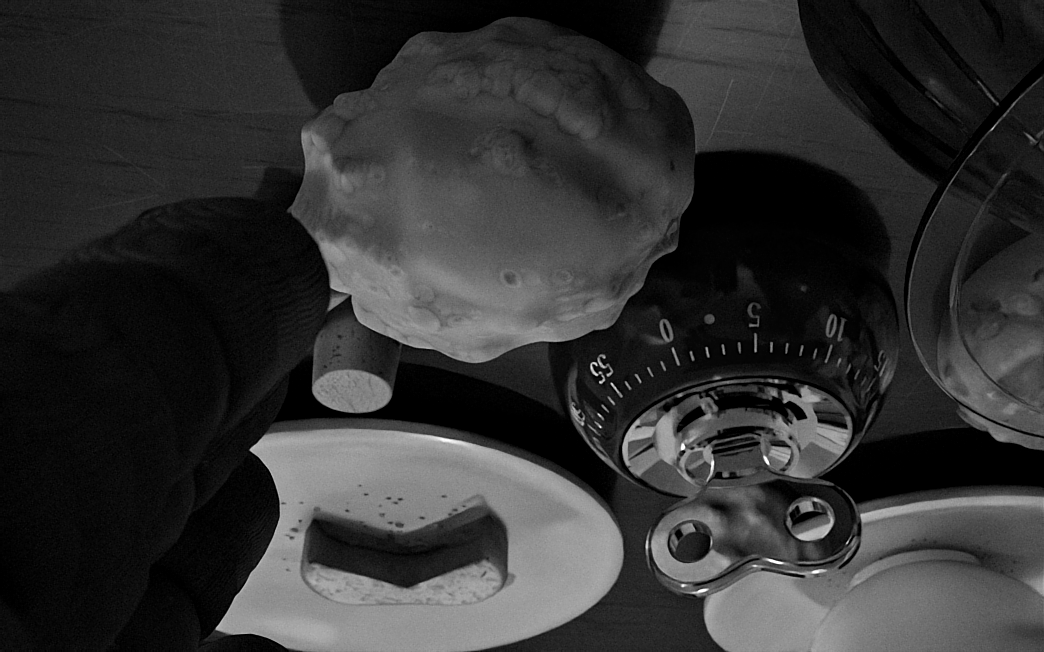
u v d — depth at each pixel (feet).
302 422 0.915
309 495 1.056
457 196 0.515
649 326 0.732
